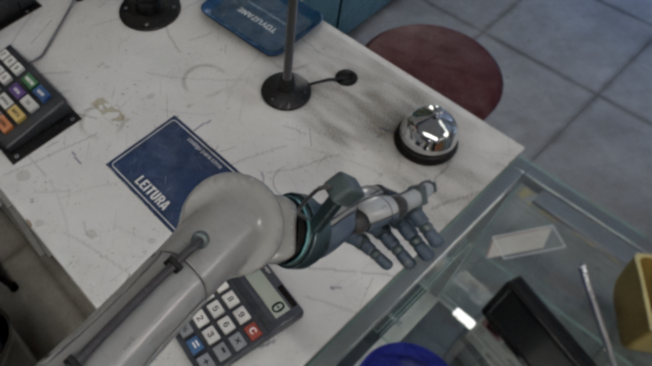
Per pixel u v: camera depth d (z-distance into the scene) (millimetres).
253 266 429
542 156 1878
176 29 975
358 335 669
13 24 1018
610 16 2200
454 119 768
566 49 2126
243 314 672
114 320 350
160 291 378
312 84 868
